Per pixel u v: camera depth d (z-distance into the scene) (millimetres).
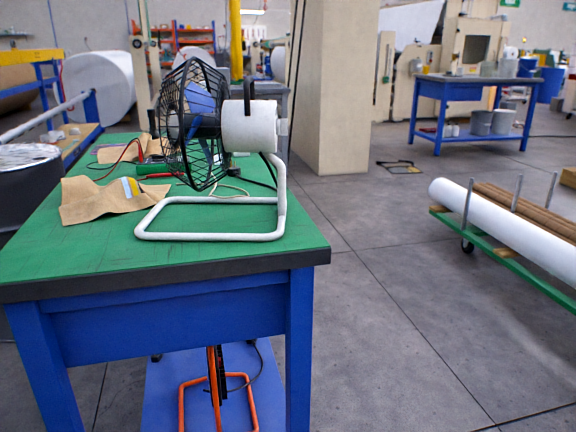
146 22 6765
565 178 3698
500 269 2283
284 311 882
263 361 1350
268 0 12523
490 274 2231
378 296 2026
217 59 10532
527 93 9686
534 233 1956
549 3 14981
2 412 1346
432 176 3900
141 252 733
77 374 1517
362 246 2527
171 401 1190
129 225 840
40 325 703
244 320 864
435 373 1549
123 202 908
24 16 11051
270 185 1088
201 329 844
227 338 870
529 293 2060
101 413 1357
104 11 11513
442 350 1668
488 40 6481
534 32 15286
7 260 698
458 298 2016
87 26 11545
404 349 1672
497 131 4929
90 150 1423
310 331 865
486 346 1691
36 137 5334
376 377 1529
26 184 1496
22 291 646
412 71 6384
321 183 3658
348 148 3839
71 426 802
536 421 1345
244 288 833
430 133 4912
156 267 692
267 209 931
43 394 757
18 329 695
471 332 1775
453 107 6494
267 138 754
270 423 1126
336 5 3316
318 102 3663
